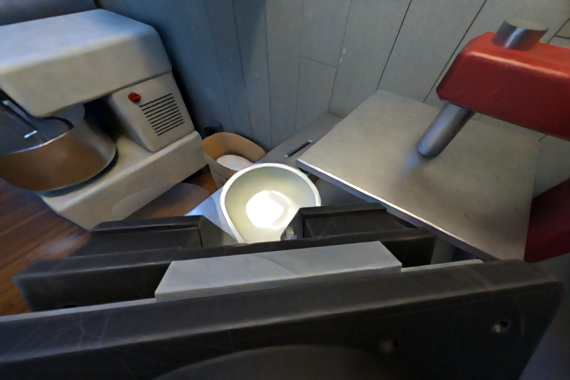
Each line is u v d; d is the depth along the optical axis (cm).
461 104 28.2
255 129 121.4
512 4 43.5
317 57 73.2
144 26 97.4
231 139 134.2
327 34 66.5
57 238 137.6
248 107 111.5
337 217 6.6
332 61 71.3
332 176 34.2
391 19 55.6
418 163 36.8
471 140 41.2
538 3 41.7
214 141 131.7
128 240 5.5
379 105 47.2
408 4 51.9
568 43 43.0
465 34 50.1
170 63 112.0
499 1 44.1
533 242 34.0
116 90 100.4
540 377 33.9
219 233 8.9
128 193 130.9
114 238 5.6
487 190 33.8
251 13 75.5
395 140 40.2
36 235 138.2
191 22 93.5
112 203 126.5
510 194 33.5
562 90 22.1
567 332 34.5
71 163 100.4
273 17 72.2
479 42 24.9
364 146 38.8
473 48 24.4
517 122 26.3
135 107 110.7
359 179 34.0
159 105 119.5
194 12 88.9
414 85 62.9
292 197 21.4
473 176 35.5
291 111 96.8
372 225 6.2
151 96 113.8
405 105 47.7
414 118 44.8
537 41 23.6
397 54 60.0
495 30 47.1
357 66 68.1
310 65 76.6
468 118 31.6
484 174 35.9
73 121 122.5
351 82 72.7
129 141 138.5
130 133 127.4
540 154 57.7
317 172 35.4
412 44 56.7
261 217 20.4
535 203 37.9
